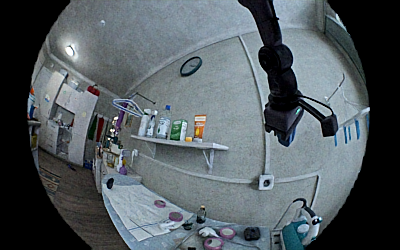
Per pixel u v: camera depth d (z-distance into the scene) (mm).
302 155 285
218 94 708
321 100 272
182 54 1278
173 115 882
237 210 346
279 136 171
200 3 590
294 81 97
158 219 237
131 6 484
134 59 1373
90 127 1805
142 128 751
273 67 104
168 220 248
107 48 993
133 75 1795
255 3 55
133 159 1026
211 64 877
